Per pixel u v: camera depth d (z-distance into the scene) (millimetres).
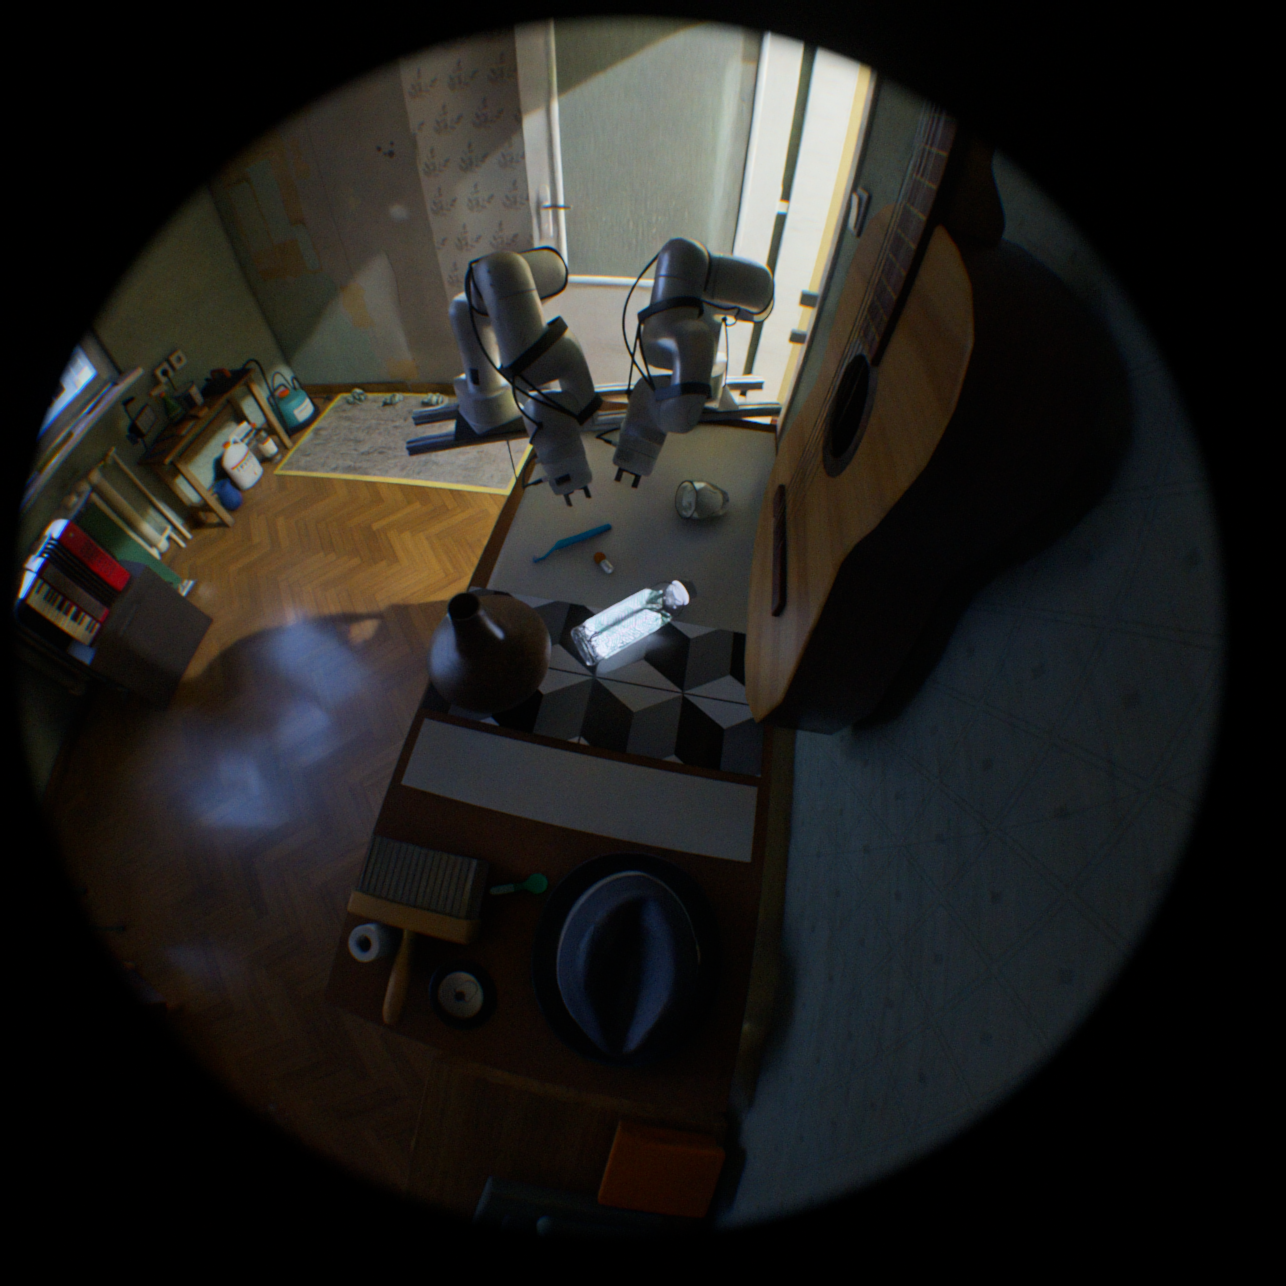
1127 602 164
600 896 497
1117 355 159
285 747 1428
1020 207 215
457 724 672
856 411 443
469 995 481
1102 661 177
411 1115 884
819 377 404
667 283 581
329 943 1125
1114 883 136
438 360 2249
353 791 1365
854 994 329
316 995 1040
